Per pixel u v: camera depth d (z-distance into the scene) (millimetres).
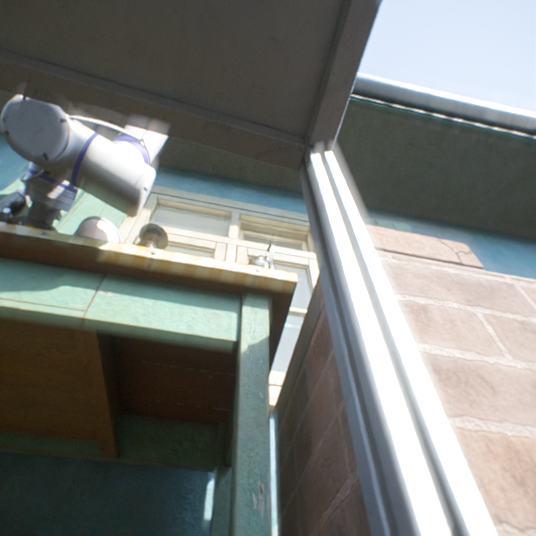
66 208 709
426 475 151
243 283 652
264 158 473
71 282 605
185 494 882
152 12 411
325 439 463
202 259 642
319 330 556
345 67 409
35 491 828
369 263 274
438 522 138
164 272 638
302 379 620
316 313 587
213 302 638
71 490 843
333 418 444
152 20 416
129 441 863
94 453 827
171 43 429
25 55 439
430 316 406
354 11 377
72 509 815
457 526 143
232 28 419
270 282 650
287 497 614
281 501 653
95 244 613
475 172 2295
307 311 648
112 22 417
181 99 466
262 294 666
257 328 597
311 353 585
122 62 441
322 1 403
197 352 768
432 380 331
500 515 248
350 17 381
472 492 151
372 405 182
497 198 2402
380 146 2202
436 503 143
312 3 404
